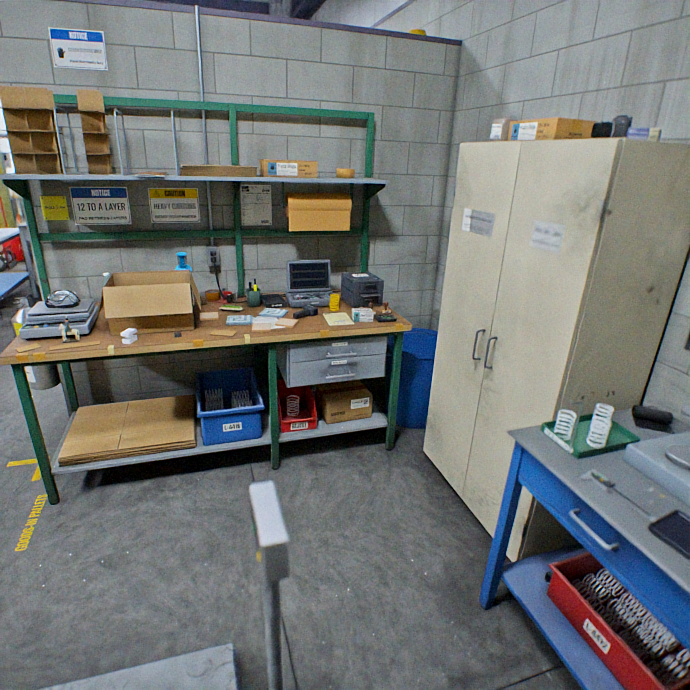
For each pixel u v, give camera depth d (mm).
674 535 1109
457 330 2277
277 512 1024
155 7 2263
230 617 1773
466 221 2116
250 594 1874
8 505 2278
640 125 1726
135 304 2152
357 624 1766
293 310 2672
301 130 2706
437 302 3385
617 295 1554
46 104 2070
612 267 1499
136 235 2592
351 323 2493
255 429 2571
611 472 1356
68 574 1919
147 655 1617
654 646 1446
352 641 1701
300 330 2367
